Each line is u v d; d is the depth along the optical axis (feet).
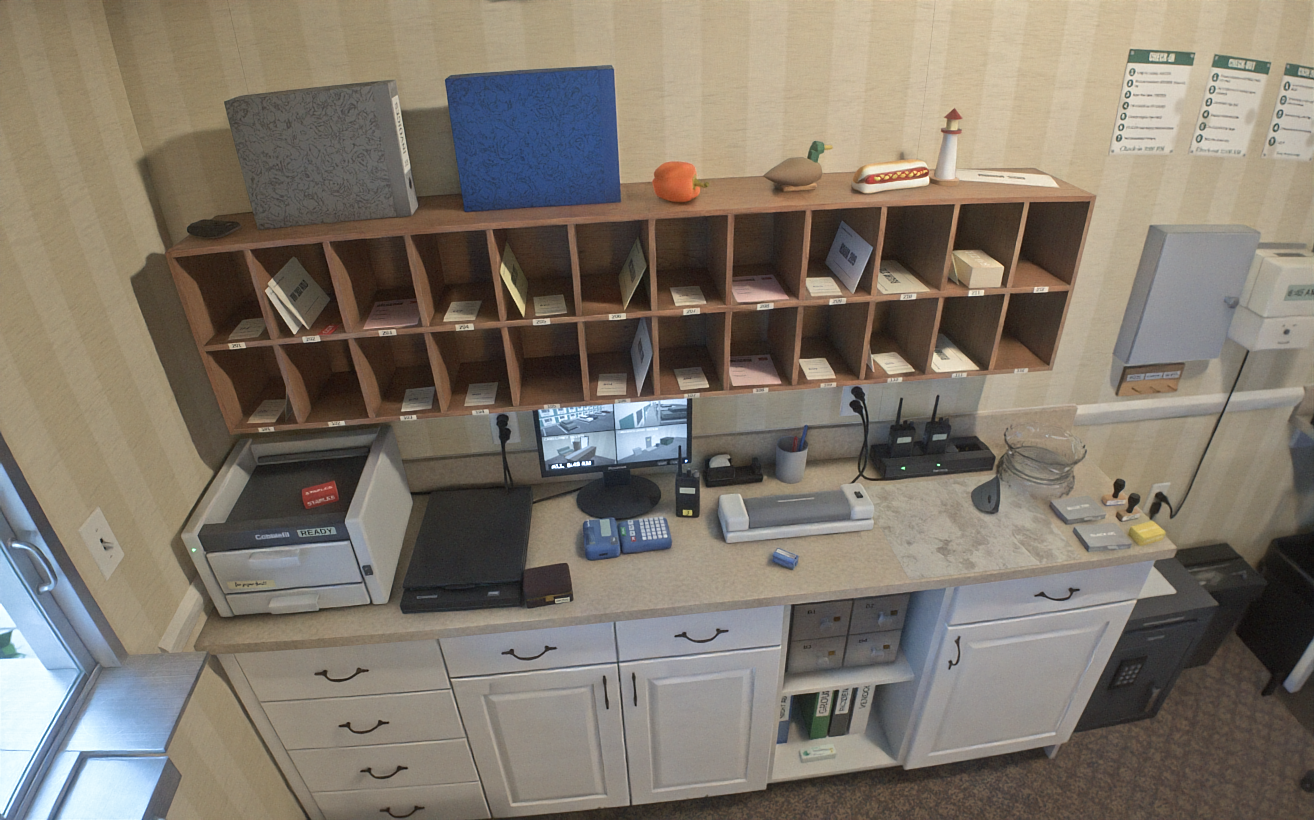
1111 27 4.731
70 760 3.408
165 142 4.521
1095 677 6.210
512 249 5.171
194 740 4.620
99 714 3.664
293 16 4.234
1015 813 6.535
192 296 4.408
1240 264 5.605
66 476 3.661
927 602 5.781
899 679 6.129
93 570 3.814
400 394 5.194
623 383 5.212
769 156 5.029
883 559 5.320
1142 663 6.645
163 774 3.443
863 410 6.241
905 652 6.304
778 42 4.634
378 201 4.429
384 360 5.263
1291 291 5.557
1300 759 6.643
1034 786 6.754
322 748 5.623
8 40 3.192
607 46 4.548
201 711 4.758
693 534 5.618
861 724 6.861
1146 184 5.391
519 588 5.041
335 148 4.231
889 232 5.393
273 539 4.660
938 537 5.497
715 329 5.229
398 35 4.374
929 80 4.847
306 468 5.501
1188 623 6.476
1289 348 5.877
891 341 5.685
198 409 5.130
